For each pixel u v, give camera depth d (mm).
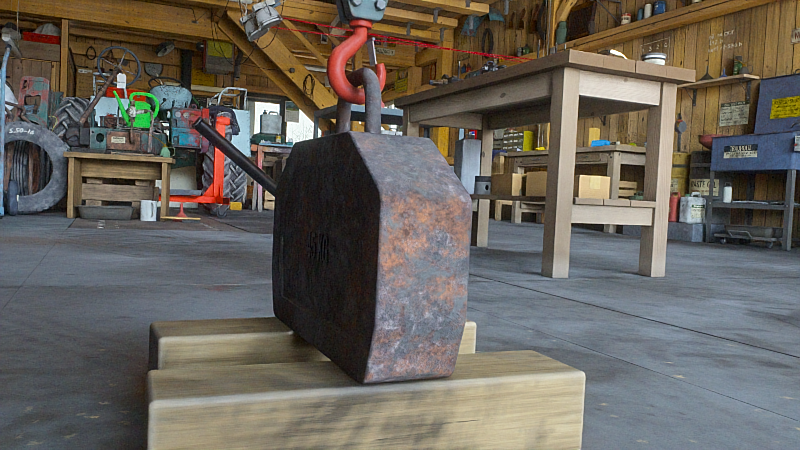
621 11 7365
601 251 3831
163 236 3398
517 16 9238
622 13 7181
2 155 4384
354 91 725
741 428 818
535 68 2432
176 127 5699
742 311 1781
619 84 2446
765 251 4611
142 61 12028
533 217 8775
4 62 4372
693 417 853
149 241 3065
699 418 850
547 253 2386
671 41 6699
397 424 591
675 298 1975
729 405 913
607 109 2836
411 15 8079
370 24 727
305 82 10145
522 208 7995
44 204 4810
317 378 597
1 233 3116
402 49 11791
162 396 526
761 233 5045
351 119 4672
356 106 4193
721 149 5375
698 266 3129
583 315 1595
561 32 8105
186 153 6786
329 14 10017
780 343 1366
